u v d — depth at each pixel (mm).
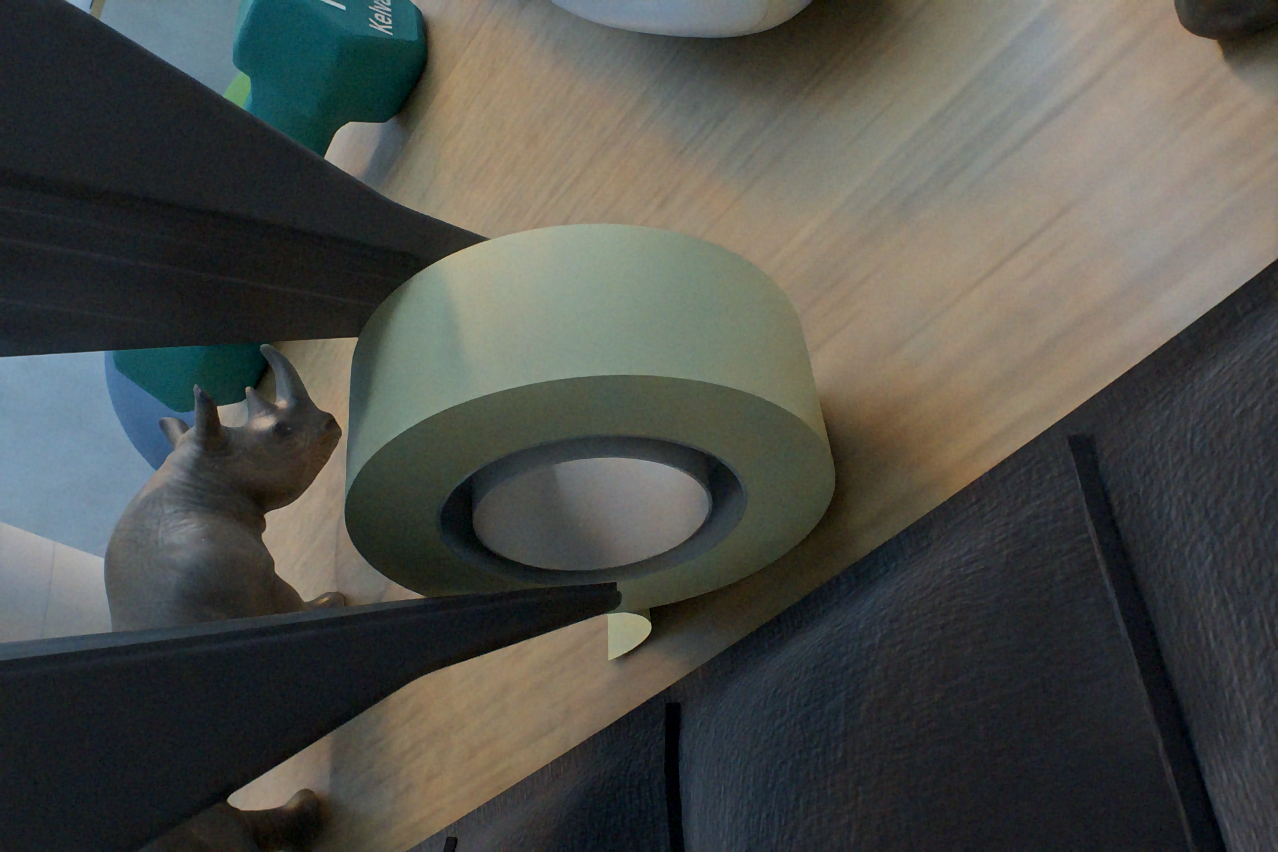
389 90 319
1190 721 70
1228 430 69
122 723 85
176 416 1930
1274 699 59
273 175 103
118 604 222
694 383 102
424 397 103
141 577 222
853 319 135
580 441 112
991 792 75
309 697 97
